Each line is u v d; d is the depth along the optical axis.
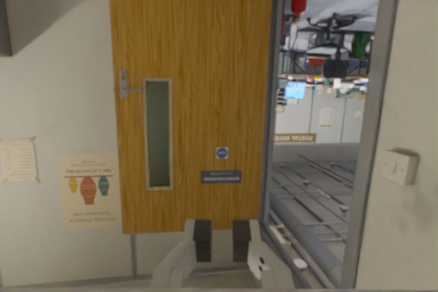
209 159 1.889
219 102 1.813
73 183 1.927
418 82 0.718
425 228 0.703
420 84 0.712
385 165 0.789
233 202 1.983
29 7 1.664
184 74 1.745
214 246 2.242
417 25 0.719
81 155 1.899
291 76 4.344
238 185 1.959
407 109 0.753
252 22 1.730
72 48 1.752
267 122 1.940
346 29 4.309
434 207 0.678
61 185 1.916
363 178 0.906
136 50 1.678
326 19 3.760
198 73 1.755
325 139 7.700
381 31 0.820
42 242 1.988
